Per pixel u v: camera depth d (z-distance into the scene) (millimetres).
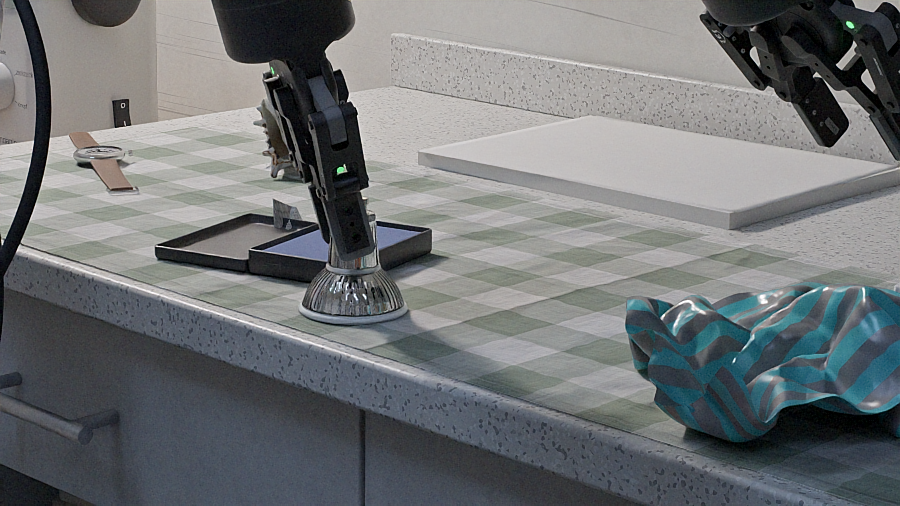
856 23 1084
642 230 1433
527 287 1281
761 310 1104
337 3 1146
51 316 1395
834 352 1004
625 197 1501
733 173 1566
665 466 994
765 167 1589
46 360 1408
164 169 1606
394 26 2004
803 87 1183
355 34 2044
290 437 1238
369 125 1799
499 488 1120
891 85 1094
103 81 1925
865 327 1000
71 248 1360
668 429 1027
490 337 1175
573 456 1036
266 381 1245
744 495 963
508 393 1079
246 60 1148
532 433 1053
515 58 1879
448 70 1941
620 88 1798
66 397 1399
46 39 1875
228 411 1276
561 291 1270
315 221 1441
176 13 2236
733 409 976
